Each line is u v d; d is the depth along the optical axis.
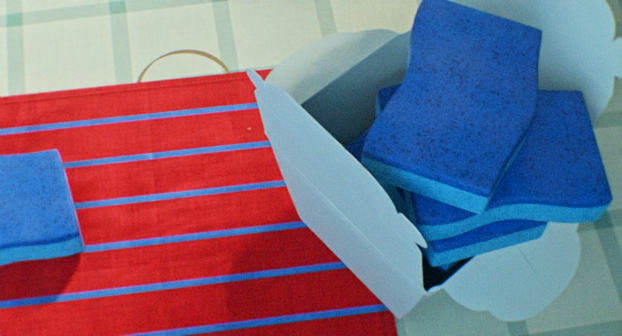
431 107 0.518
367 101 0.671
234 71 0.752
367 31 0.668
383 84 0.673
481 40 0.537
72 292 0.661
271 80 0.655
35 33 0.766
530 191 0.528
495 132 0.512
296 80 0.647
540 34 0.540
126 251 0.677
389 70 0.669
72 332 0.647
